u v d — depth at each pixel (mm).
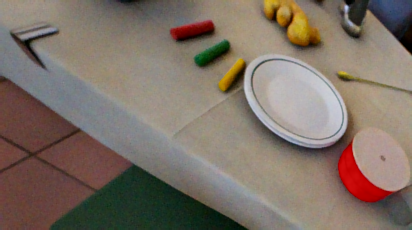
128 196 453
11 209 672
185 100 279
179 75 286
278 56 351
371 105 478
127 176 463
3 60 272
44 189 721
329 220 325
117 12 274
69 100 279
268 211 303
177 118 267
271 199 292
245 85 301
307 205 316
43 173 733
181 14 319
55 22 238
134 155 330
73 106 287
